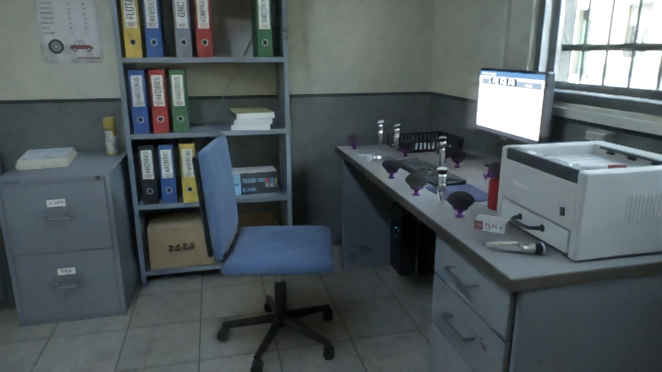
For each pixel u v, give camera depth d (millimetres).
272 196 2770
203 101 2844
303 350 2129
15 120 2642
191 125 2812
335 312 2438
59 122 2695
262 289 2673
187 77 2790
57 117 2686
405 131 3184
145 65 2723
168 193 2628
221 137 2101
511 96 2063
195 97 2828
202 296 2597
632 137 1644
